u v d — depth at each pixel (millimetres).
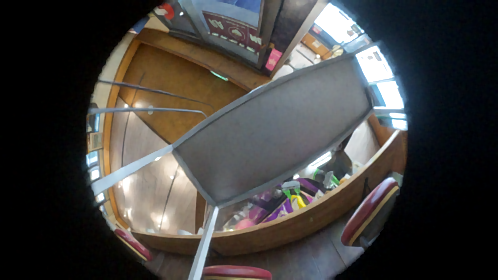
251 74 1575
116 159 2241
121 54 1163
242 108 420
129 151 2163
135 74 1714
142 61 1648
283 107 418
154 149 2138
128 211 2844
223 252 600
